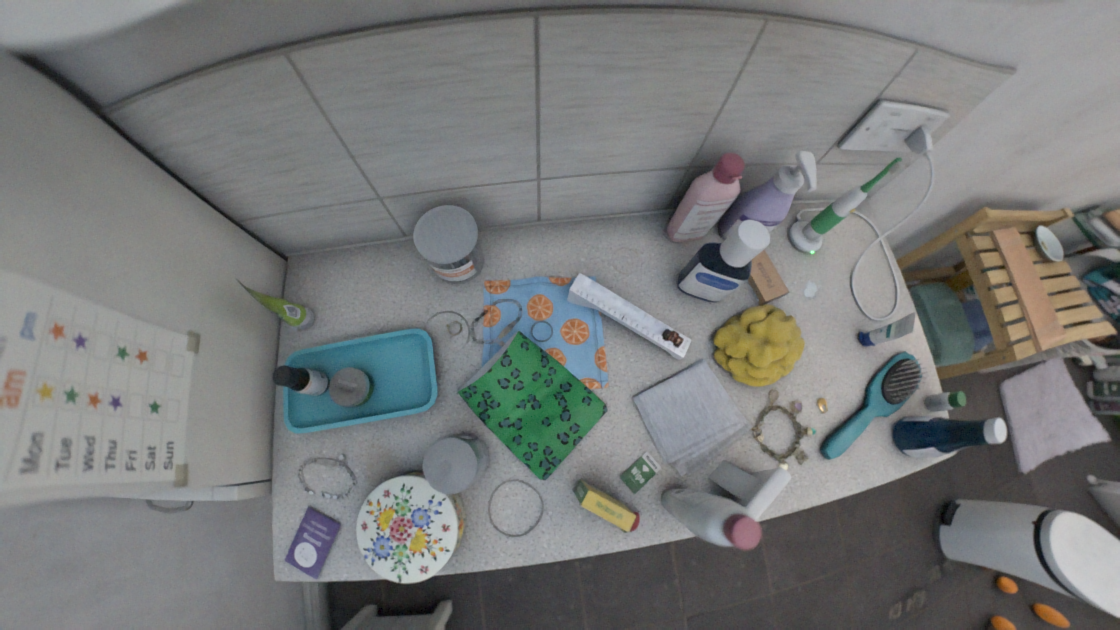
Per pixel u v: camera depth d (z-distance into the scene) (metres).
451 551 0.371
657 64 0.309
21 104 0.174
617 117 0.367
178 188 0.331
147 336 0.285
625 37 0.281
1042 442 1.194
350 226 0.486
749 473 0.437
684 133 0.399
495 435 0.450
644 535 0.414
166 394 0.299
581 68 0.307
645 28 0.274
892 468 0.435
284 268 0.519
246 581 0.771
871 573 1.092
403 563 0.360
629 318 0.468
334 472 0.431
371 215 0.471
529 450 0.434
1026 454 1.180
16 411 0.164
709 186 0.420
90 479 0.206
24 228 0.176
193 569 0.629
